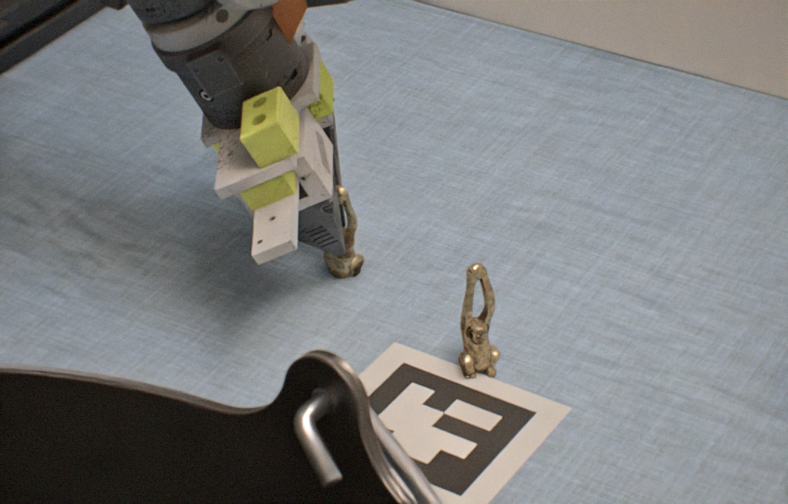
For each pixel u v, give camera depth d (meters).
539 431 0.957
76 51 1.266
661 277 1.072
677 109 1.228
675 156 1.180
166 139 1.177
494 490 0.919
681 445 0.952
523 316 1.037
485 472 0.930
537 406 0.973
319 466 0.562
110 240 1.084
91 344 1.004
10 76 1.235
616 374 0.997
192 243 1.084
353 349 1.008
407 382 0.986
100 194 1.123
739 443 0.954
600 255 1.088
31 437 0.619
